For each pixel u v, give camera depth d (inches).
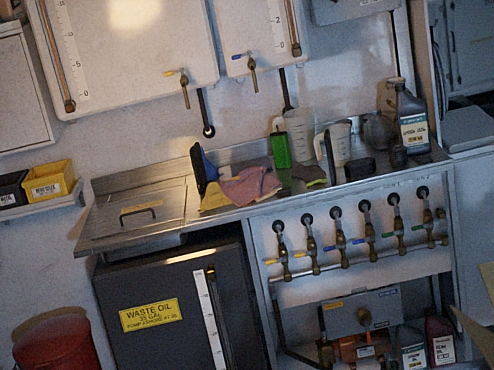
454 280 115.29
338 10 103.52
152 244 101.08
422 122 98.95
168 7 95.34
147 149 113.84
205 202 101.34
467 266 114.57
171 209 102.76
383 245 103.26
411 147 100.34
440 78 105.97
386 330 114.90
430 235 101.12
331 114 113.10
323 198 96.78
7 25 98.03
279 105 112.33
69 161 111.88
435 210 101.80
